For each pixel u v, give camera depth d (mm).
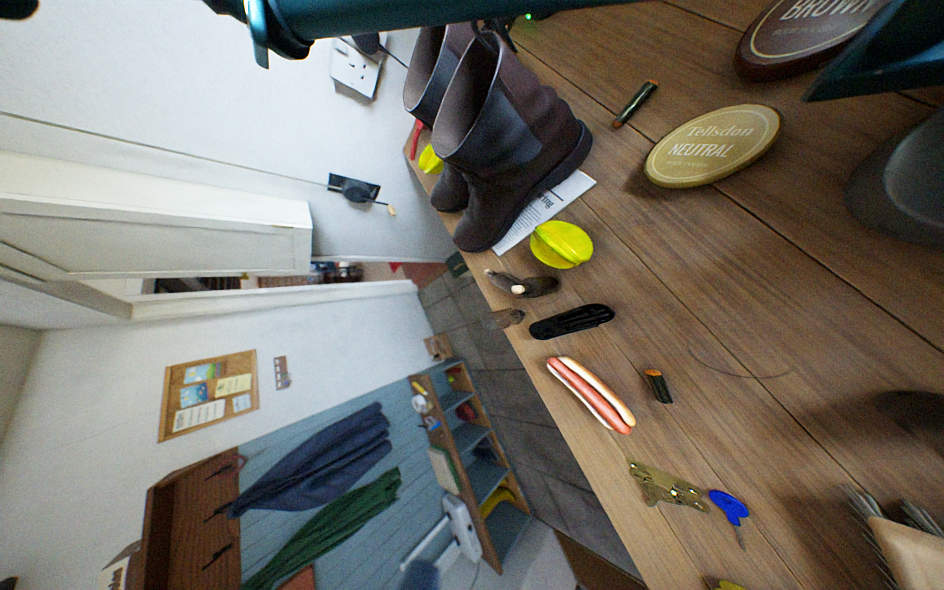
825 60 143
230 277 4261
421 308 2435
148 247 571
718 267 197
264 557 1020
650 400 246
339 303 1946
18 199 379
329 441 1243
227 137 488
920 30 86
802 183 161
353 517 1153
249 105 444
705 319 206
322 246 1025
